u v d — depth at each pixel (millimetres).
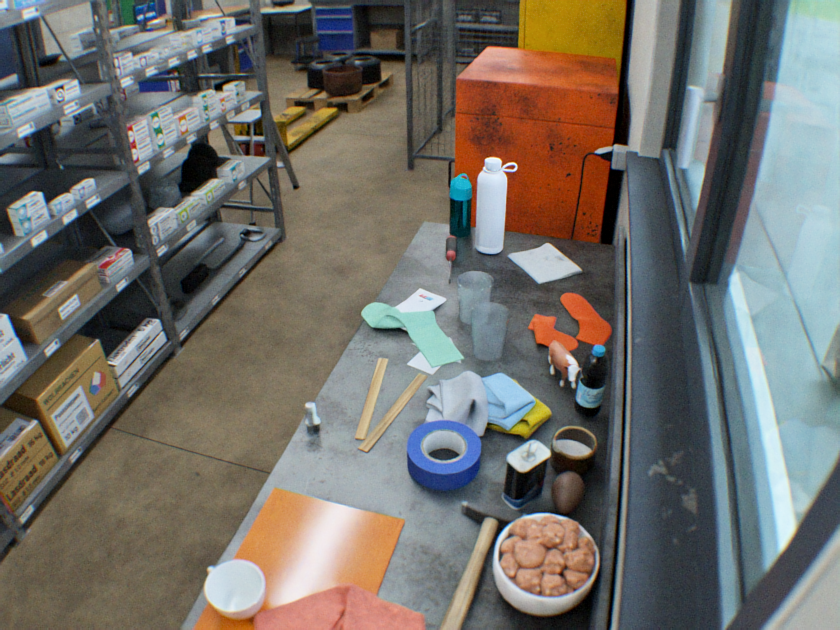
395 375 1403
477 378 1331
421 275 1757
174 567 1952
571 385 1354
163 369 2837
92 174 2380
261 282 3464
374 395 1343
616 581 889
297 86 7175
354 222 4058
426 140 5112
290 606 913
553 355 1361
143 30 5928
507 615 912
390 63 8092
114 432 2485
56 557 1943
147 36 3136
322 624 884
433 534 1048
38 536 2012
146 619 1775
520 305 1625
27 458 2049
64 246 2723
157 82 5807
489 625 899
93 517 2108
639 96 1861
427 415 1282
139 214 2491
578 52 2769
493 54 2610
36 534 2018
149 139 2505
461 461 1124
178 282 3314
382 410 1310
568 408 1301
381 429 1258
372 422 1281
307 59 7985
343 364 1438
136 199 2455
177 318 3000
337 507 1095
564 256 1812
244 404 2639
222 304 3287
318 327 3100
